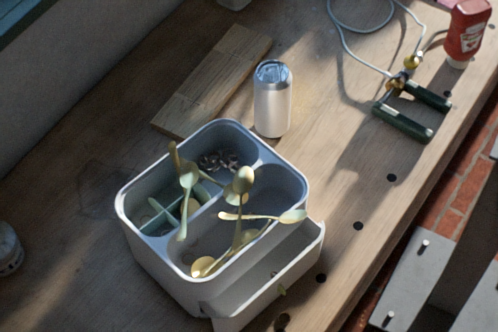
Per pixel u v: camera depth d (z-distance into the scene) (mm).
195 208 1163
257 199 1189
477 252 1766
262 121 1322
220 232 1157
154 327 1164
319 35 1508
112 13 1369
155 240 1080
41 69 1267
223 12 1547
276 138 1365
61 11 1232
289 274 1151
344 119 1389
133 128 1380
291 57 1474
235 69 1434
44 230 1261
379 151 1348
